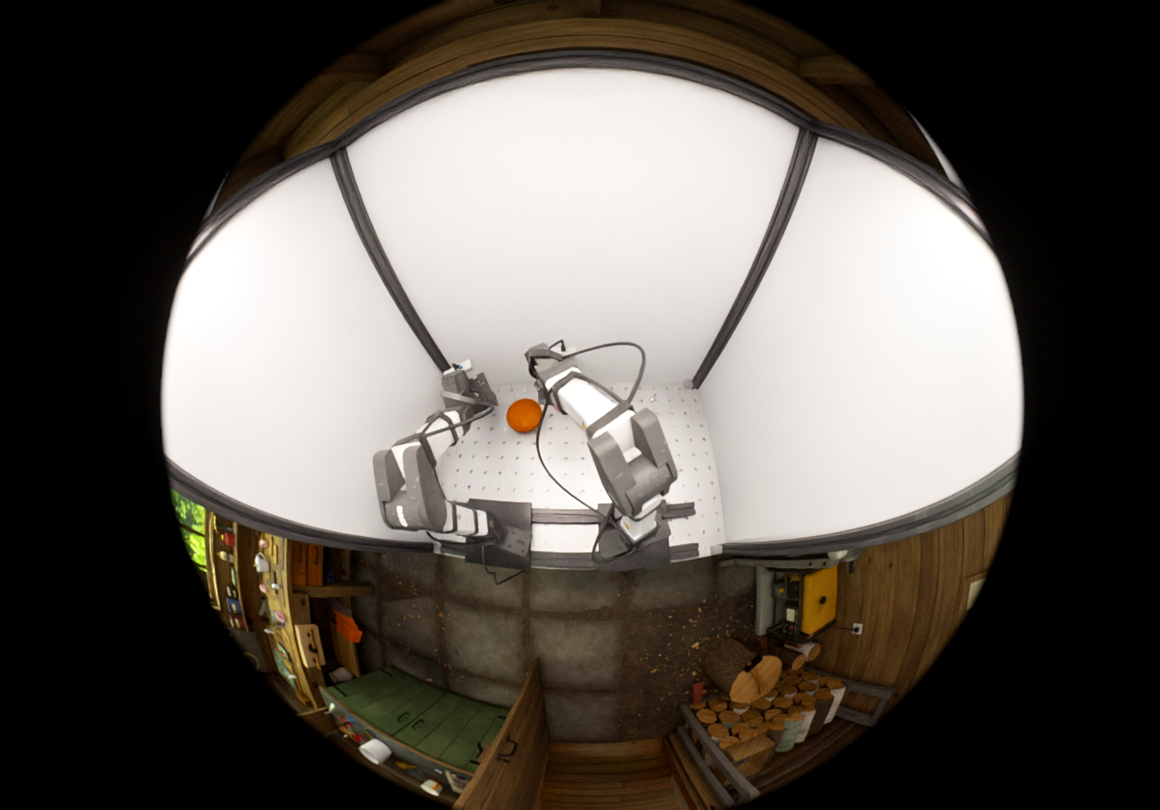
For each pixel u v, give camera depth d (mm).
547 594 1243
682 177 310
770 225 352
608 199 363
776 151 206
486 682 832
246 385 104
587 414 338
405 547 460
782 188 271
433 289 508
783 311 414
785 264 373
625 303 596
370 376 429
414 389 614
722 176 291
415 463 271
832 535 239
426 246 401
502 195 339
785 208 293
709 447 789
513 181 317
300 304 201
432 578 1211
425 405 673
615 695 835
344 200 208
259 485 115
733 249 434
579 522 636
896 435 162
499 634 1065
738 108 153
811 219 256
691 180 312
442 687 722
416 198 296
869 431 216
